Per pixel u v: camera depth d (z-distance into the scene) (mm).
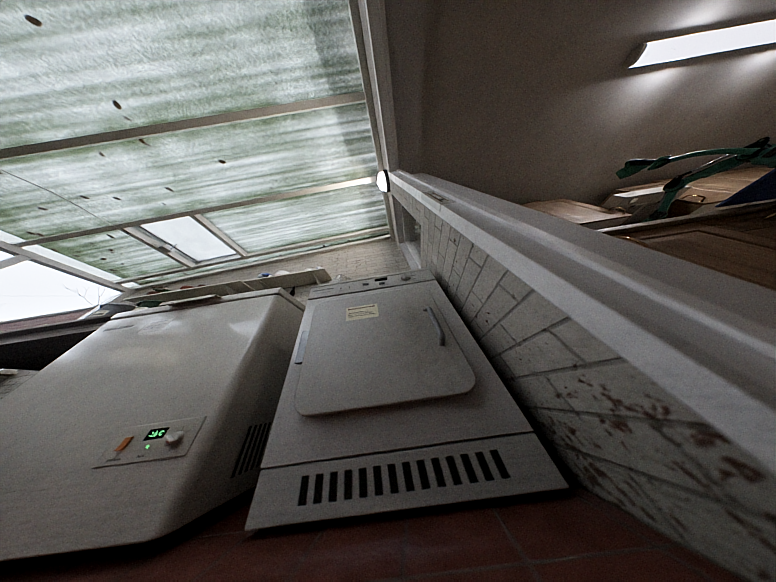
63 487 350
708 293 242
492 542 226
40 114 1028
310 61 1072
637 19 1034
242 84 1089
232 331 622
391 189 1408
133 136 1123
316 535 285
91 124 1094
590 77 1215
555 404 313
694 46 1108
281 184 1576
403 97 1012
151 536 288
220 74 1043
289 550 262
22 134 1071
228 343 582
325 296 749
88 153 1189
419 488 309
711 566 167
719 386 138
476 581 183
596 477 271
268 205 1698
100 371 564
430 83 1148
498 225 390
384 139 1140
